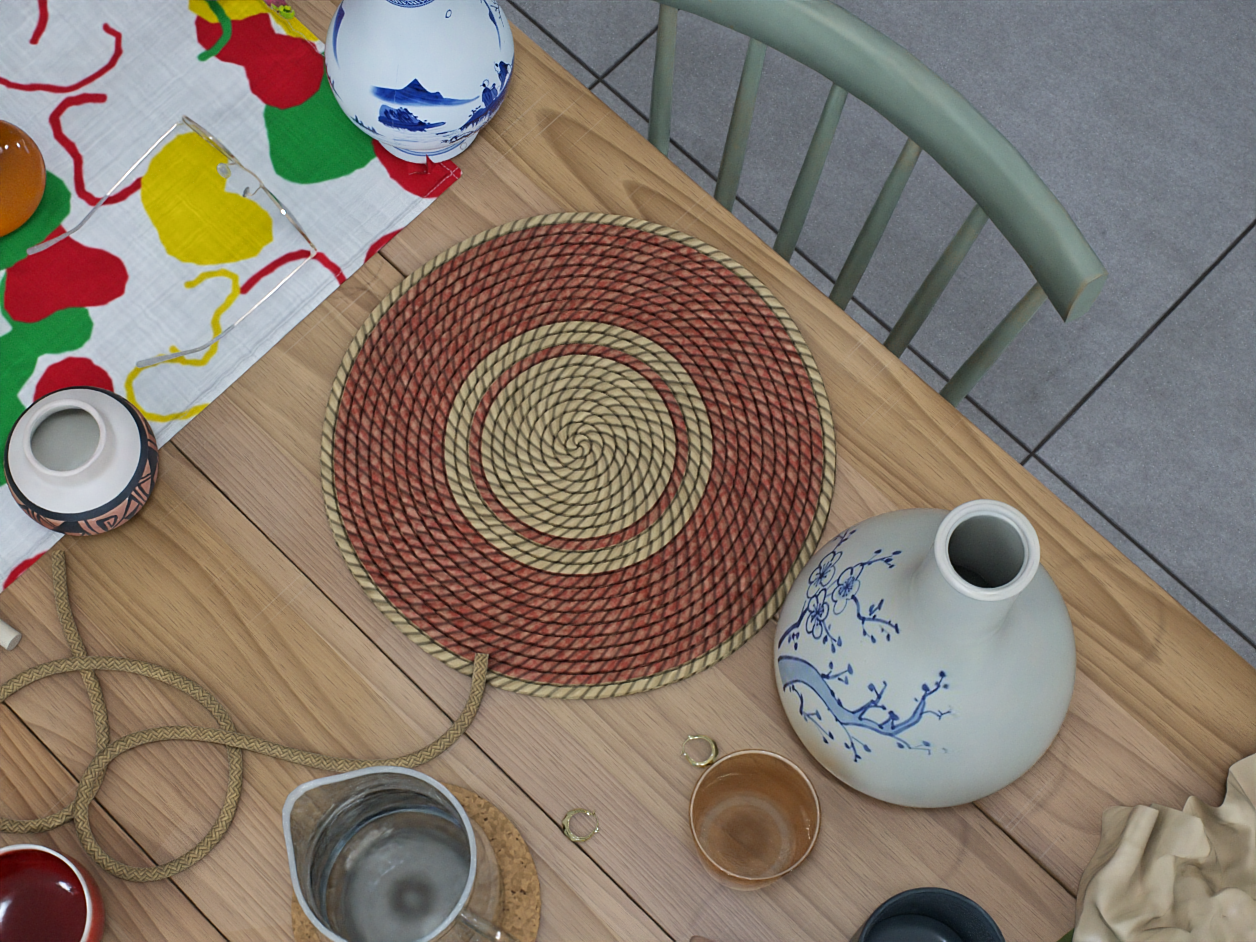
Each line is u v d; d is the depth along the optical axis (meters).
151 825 1.254
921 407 1.340
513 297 1.361
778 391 1.338
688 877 1.242
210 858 1.248
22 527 1.316
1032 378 2.146
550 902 1.238
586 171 1.397
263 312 1.364
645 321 1.355
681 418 1.332
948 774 1.162
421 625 1.288
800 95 2.257
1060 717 1.187
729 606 1.292
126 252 1.379
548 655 1.281
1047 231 1.328
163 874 1.237
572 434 1.331
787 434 1.329
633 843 1.249
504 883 1.235
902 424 1.336
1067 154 2.231
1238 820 1.209
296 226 1.342
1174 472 2.112
